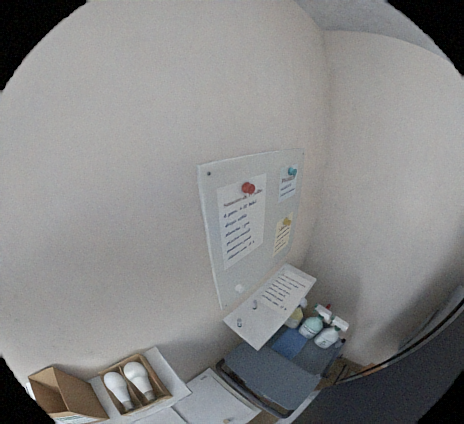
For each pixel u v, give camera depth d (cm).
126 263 22.7
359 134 52.7
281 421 55.5
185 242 30.3
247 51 21.0
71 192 13.6
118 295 22.8
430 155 30.3
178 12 8.8
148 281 26.9
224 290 44.3
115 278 21.8
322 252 92.7
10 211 6.2
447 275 31.6
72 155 12.1
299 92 37.4
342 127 56.9
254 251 47.7
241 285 48.7
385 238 60.4
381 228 60.9
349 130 55.2
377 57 24.6
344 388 33.1
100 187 16.5
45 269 12.0
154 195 22.8
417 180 39.7
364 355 85.8
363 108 45.2
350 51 31.6
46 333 10.8
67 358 13.7
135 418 13.0
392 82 27.8
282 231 56.7
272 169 39.3
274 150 39.1
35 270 10.5
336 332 55.7
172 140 21.3
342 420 15.0
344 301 90.9
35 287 10.3
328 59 41.6
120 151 16.7
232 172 30.6
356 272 78.8
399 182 47.2
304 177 57.7
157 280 28.4
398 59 17.2
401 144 39.9
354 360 95.8
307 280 66.2
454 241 27.8
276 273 71.2
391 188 51.2
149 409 16.9
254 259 49.6
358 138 53.9
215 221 32.3
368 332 80.0
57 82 5.4
